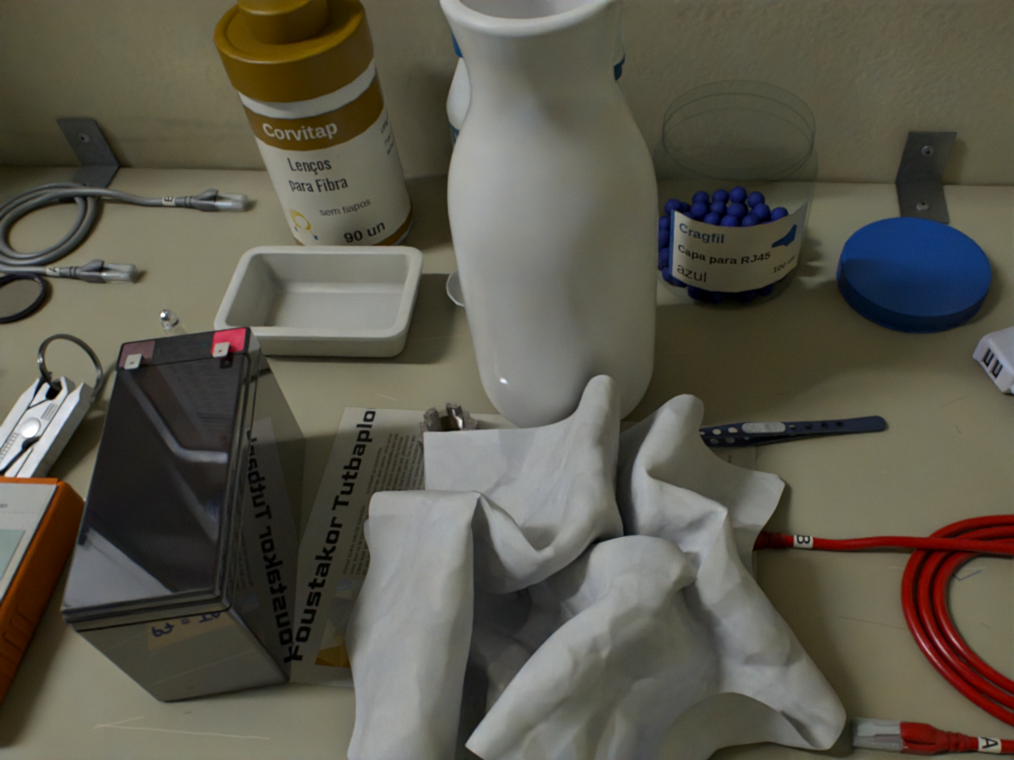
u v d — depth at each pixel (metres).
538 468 0.463
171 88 0.625
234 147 0.660
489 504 0.377
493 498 0.464
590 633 0.357
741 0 0.532
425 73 0.594
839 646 0.425
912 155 0.599
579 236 0.387
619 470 0.452
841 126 0.592
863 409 0.506
